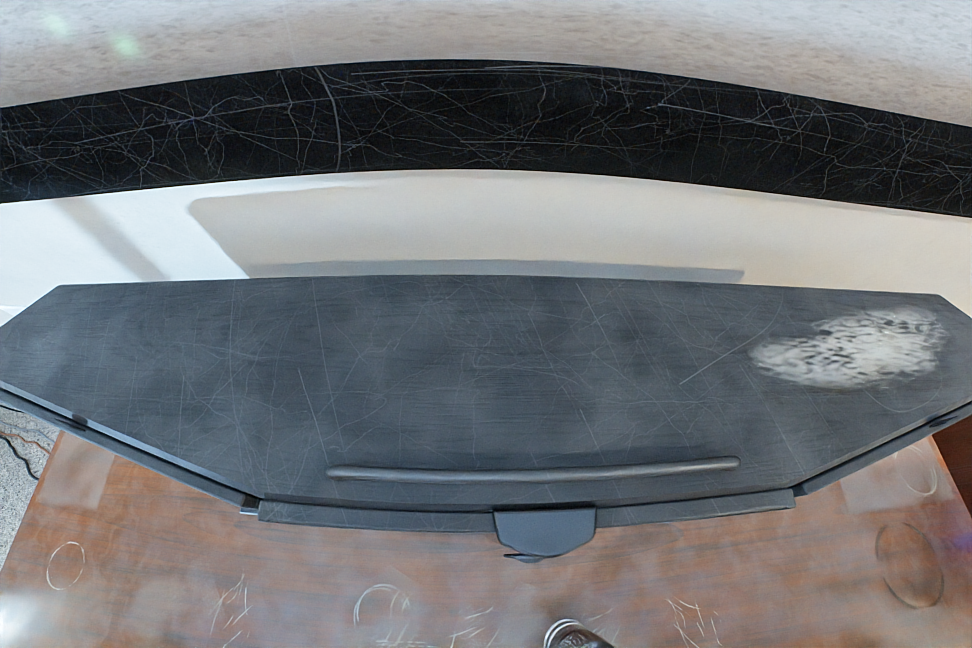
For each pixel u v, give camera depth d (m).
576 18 0.216
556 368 0.244
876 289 0.495
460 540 0.445
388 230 0.414
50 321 0.253
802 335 0.260
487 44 0.233
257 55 0.229
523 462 0.215
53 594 0.377
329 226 0.405
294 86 0.231
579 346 0.252
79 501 0.436
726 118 0.243
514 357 0.247
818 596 0.400
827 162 0.267
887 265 0.443
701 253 0.440
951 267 0.440
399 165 0.291
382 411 0.228
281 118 0.246
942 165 0.257
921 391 0.237
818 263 0.446
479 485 0.208
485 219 0.402
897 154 0.253
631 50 0.232
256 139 0.259
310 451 0.214
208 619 0.382
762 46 0.220
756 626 0.387
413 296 0.269
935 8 0.184
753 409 0.230
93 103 0.224
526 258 0.459
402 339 0.252
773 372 0.244
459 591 0.415
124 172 0.272
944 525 0.435
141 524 0.429
